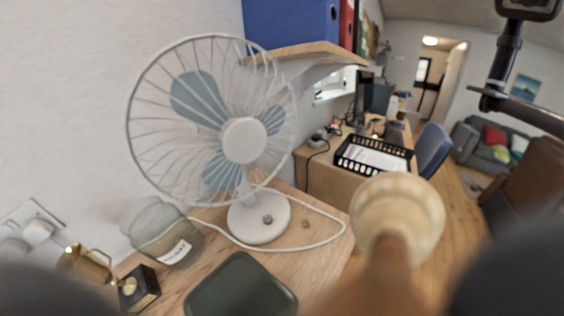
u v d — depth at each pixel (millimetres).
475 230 746
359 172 509
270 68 373
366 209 72
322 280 200
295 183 856
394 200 63
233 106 190
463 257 618
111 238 170
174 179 286
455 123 1749
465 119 1597
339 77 1276
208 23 218
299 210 334
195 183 339
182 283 179
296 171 762
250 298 94
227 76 314
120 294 107
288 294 98
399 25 1625
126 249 199
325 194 707
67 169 96
